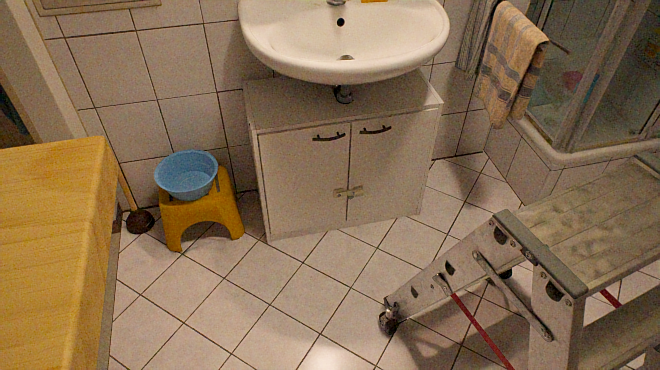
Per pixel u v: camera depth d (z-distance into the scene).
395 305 1.476
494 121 1.471
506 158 1.996
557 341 0.823
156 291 1.630
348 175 1.629
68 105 1.477
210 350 1.478
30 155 0.159
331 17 1.387
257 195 1.963
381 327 1.537
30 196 0.145
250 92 1.533
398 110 1.473
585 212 0.898
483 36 1.487
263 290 1.635
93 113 1.555
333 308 1.586
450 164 2.107
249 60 1.556
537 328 0.857
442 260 1.110
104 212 0.152
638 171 0.981
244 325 1.540
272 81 1.580
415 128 1.538
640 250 0.834
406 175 1.692
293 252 1.753
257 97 1.513
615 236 0.856
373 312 1.576
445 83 1.828
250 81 1.580
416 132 1.552
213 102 1.636
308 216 1.721
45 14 1.302
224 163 1.843
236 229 1.767
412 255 1.746
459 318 1.562
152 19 1.386
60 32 1.349
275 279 1.668
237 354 1.469
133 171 1.763
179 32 1.433
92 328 0.125
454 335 1.519
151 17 1.381
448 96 1.879
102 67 1.452
